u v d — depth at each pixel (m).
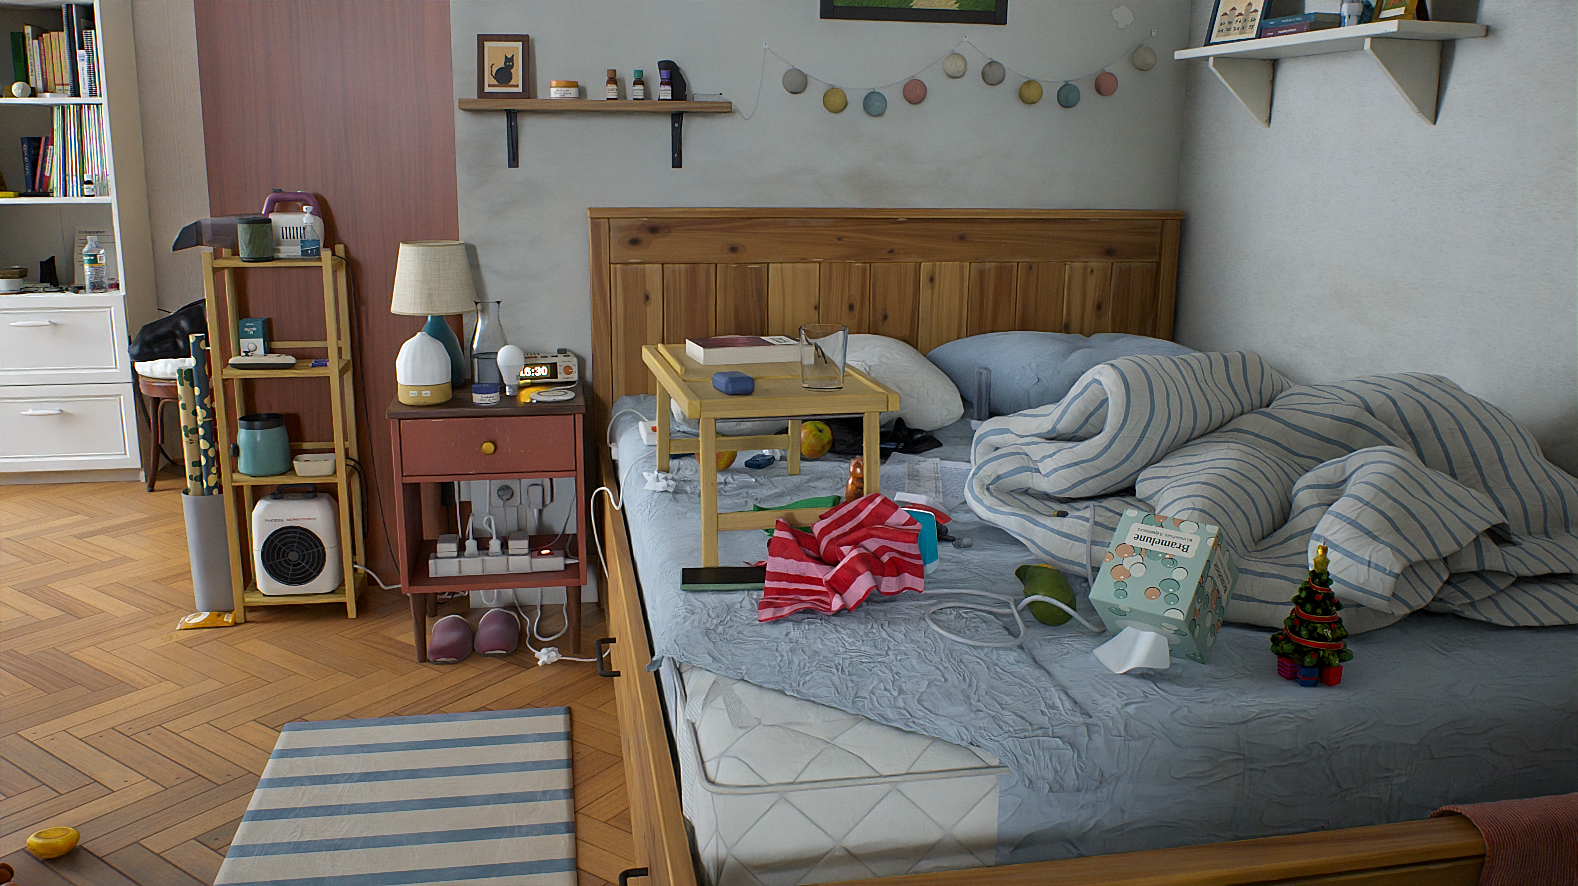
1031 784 1.221
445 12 2.973
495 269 2.951
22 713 2.485
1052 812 1.272
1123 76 3.117
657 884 1.407
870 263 3.066
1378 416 1.797
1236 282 2.948
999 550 1.855
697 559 1.799
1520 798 1.383
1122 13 3.080
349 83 2.970
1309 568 1.535
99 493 4.082
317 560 3.017
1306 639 1.373
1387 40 2.195
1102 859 1.170
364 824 2.098
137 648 2.824
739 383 1.753
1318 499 1.638
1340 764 1.325
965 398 2.839
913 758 1.248
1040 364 2.621
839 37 2.971
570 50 2.869
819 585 1.651
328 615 3.047
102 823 2.085
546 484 3.049
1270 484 1.686
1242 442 1.751
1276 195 2.769
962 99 3.058
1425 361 2.302
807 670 1.412
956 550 1.853
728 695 1.357
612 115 2.919
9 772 2.247
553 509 3.107
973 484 1.920
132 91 4.184
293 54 2.933
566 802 2.182
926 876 1.141
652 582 1.788
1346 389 1.830
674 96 2.853
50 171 4.108
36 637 2.875
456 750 2.365
